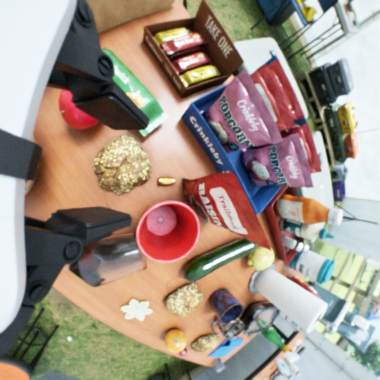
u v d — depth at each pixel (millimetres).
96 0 140
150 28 211
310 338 1164
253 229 191
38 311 794
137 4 187
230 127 232
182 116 291
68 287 263
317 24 1054
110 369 1109
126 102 59
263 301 521
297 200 335
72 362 946
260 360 1294
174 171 313
